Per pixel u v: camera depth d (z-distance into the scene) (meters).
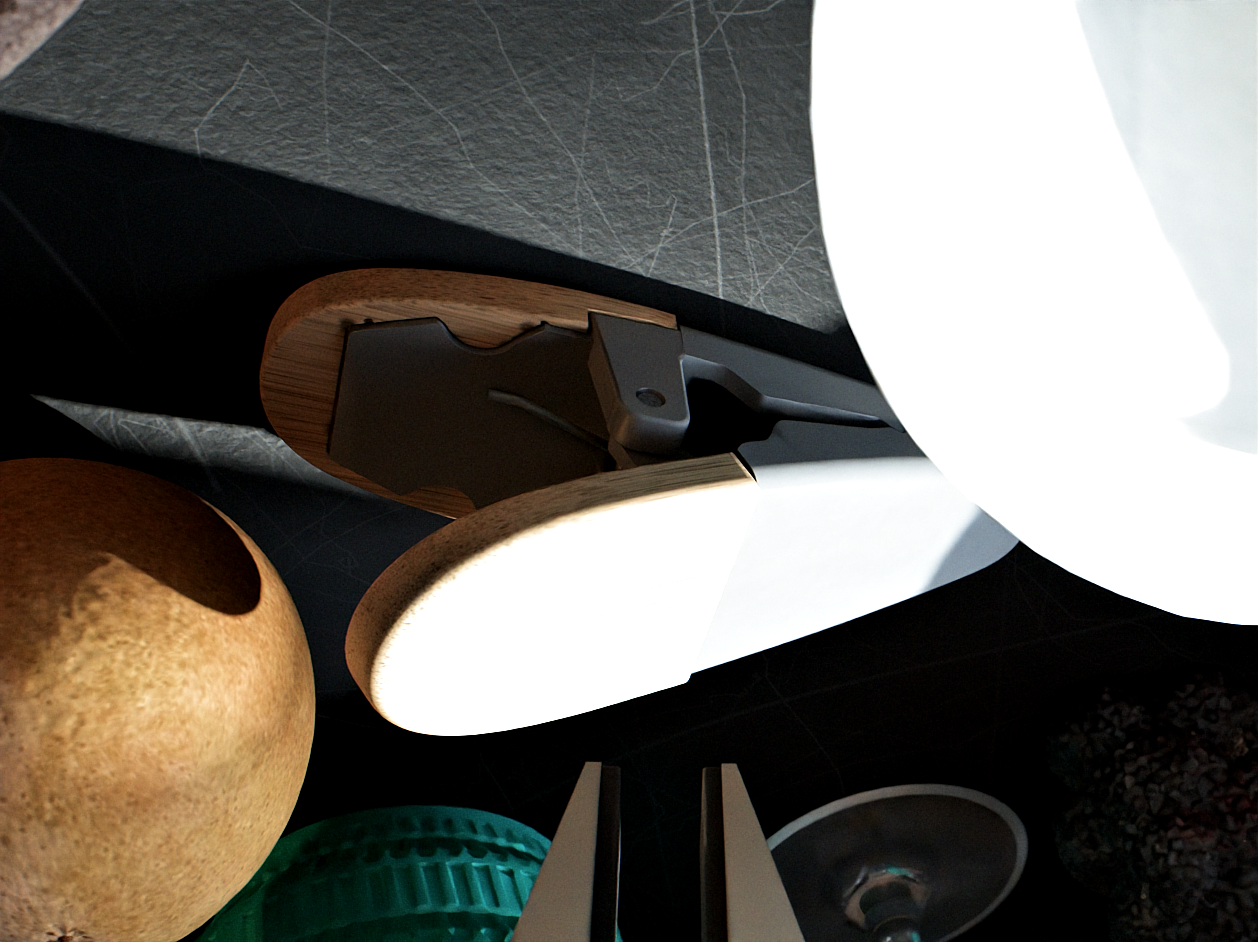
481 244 0.239
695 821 0.351
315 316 0.229
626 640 0.240
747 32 0.229
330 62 0.214
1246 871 0.323
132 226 0.221
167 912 0.218
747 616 0.257
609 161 0.236
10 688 0.203
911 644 0.332
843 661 0.329
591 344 0.240
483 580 0.210
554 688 0.237
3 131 0.207
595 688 0.244
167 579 0.218
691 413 0.262
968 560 0.287
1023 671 0.350
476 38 0.217
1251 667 0.375
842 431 0.252
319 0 0.208
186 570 0.221
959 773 0.369
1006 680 0.350
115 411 0.240
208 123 0.214
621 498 0.219
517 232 0.239
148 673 0.211
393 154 0.225
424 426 0.245
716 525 0.233
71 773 0.205
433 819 0.315
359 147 0.223
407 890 0.297
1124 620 0.348
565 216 0.240
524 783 0.325
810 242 0.256
